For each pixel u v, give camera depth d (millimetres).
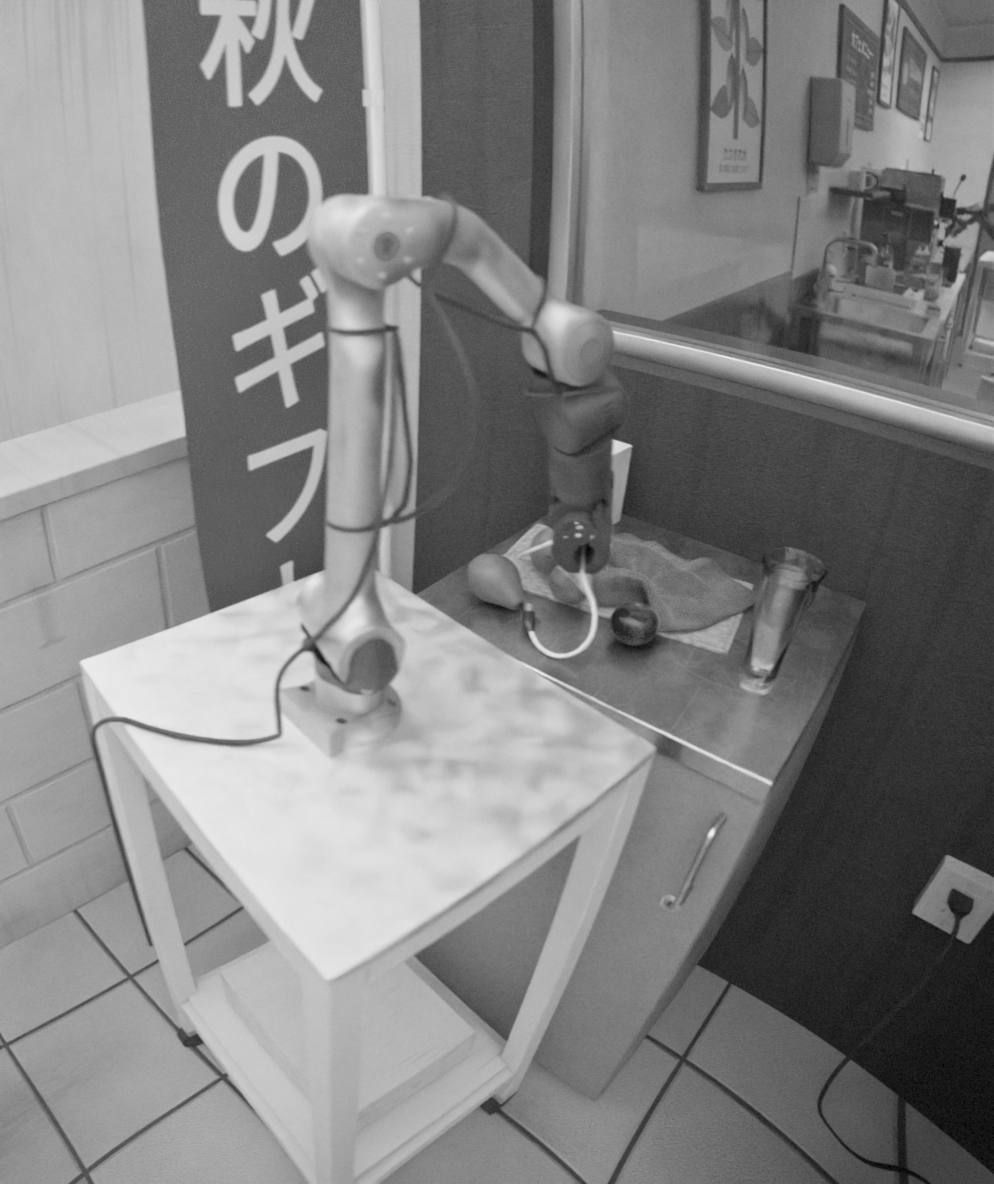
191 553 1458
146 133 1871
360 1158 840
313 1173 830
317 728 708
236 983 1053
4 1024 1212
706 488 1069
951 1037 917
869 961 979
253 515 1160
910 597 854
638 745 688
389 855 596
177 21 847
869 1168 933
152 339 2119
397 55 1252
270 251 1040
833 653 816
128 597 1386
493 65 1125
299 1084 933
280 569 1225
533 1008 878
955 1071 928
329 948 514
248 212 1001
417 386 1450
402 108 1282
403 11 1212
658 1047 1113
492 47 1115
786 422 949
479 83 1155
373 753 709
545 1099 1054
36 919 1434
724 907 959
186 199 938
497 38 1103
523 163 1145
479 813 632
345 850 603
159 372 2140
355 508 654
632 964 853
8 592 1218
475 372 1339
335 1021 522
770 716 737
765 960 1137
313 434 1196
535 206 1168
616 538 1110
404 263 571
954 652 814
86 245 2262
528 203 1161
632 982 859
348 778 681
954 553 796
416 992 1025
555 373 674
